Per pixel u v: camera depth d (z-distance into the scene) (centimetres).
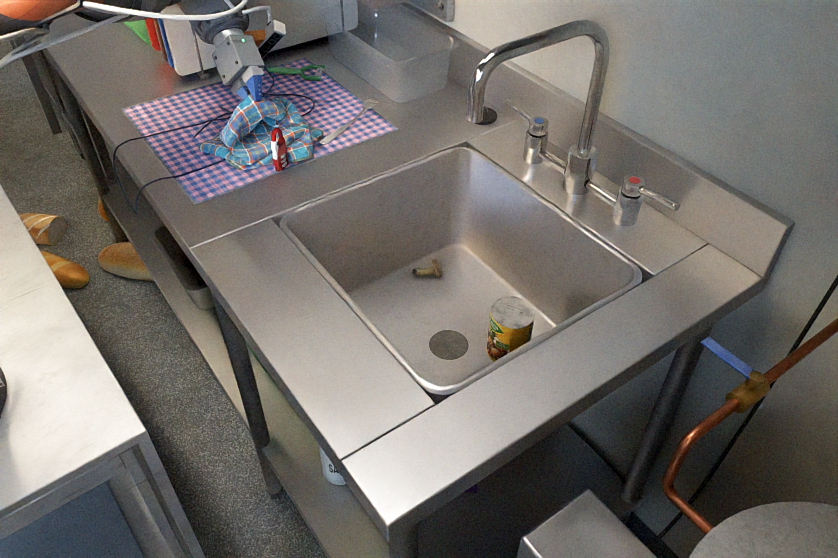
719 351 84.1
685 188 108.1
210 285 103.8
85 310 221.1
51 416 87.4
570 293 120.3
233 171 122.0
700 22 97.1
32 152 287.8
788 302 103.5
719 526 76.8
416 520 77.4
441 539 141.2
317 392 86.7
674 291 100.7
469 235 140.7
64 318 99.9
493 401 85.9
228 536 166.1
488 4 132.3
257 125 128.7
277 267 103.7
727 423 124.2
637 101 111.9
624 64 111.1
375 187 121.4
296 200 116.1
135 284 230.1
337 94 142.8
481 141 130.2
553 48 122.7
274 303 98.1
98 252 241.8
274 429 160.4
